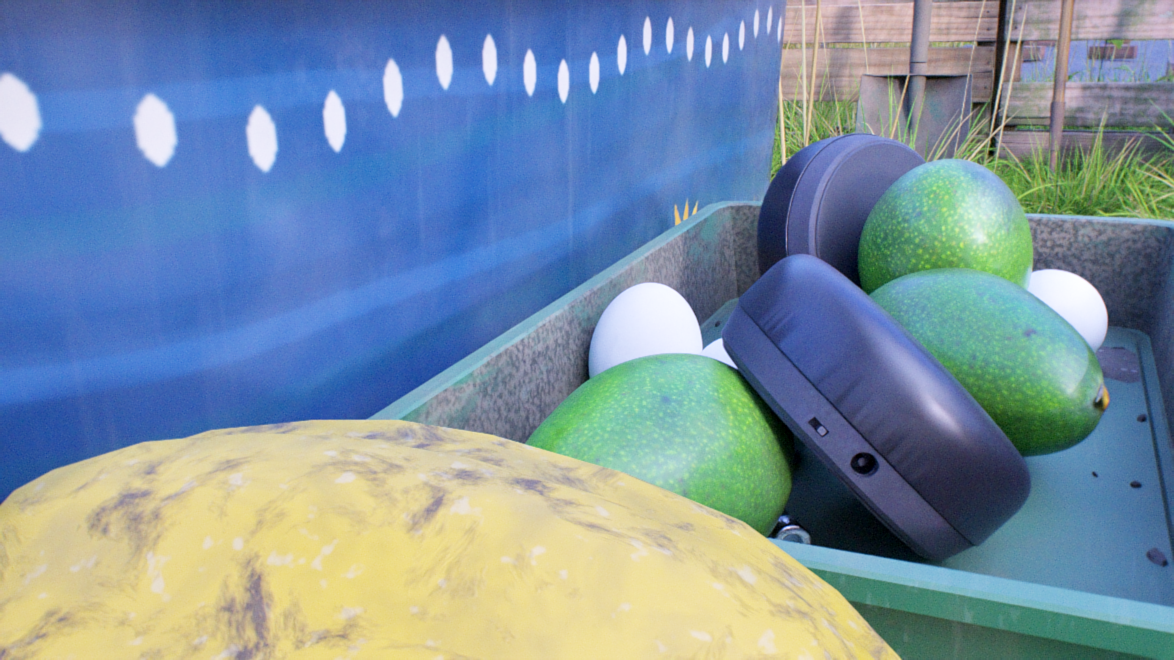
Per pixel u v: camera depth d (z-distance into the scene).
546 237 0.552
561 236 0.568
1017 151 2.535
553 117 0.538
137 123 0.319
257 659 0.119
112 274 0.328
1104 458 0.379
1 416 0.332
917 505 0.274
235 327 0.359
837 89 2.652
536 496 0.139
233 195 0.347
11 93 0.300
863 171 0.463
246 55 0.340
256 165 0.353
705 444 0.272
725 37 0.759
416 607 0.124
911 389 0.267
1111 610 0.199
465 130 0.464
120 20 0.308
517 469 0.155
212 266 0.348
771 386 0.284
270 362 0.376
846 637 0.138
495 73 0.479
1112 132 2.543
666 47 0.660
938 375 0.270
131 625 0.125
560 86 0.539
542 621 0.123
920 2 2.358
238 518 0.132
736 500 0.276
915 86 2.392
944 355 0.351
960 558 0.317
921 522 0.277
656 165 0.677
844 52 2.620
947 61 2.535
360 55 0.390
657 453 0.266
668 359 0.298
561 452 0.265
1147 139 2.422
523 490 0.140
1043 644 0.213
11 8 0.293
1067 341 0.339
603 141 0.597
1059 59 2.290
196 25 0.323
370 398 0.431
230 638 0.121
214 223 0.344
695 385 0.286
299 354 0.387
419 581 0.125
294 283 0.378
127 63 0.312
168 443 0.153
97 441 0.344
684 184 0.730
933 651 0.225
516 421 0.367
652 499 0.156
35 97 0.303
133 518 0.135
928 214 0.404
